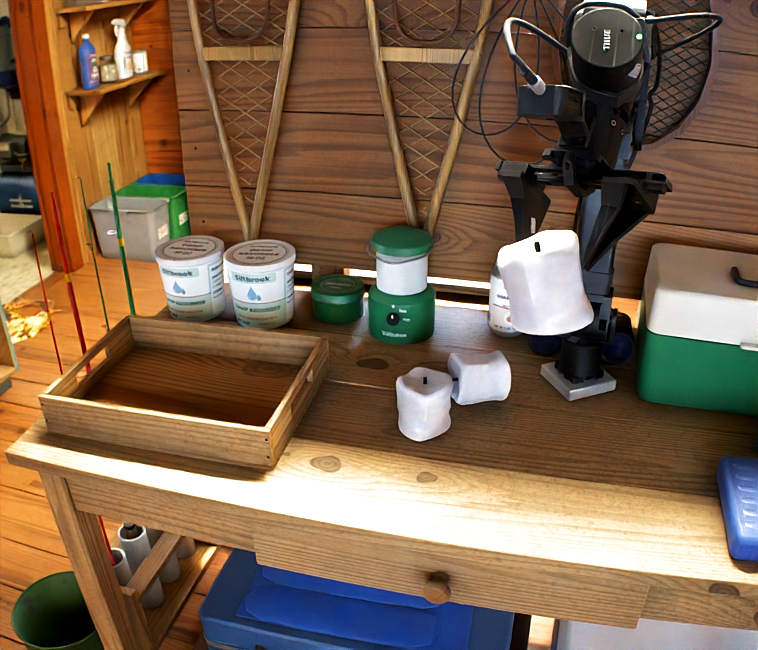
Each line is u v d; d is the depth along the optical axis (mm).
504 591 816
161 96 3611
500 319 1181
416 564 828
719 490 842
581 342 1027
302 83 1172
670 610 801
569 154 627
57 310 2921
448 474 891
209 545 1760
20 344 2694
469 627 1185
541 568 773
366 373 1100
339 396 1044
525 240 644
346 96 1166
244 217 1244
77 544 1011
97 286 3167
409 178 1209
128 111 3573
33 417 2261
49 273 3305
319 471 896
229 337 1109
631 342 1103
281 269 1173
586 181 639
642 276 1190
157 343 1145
